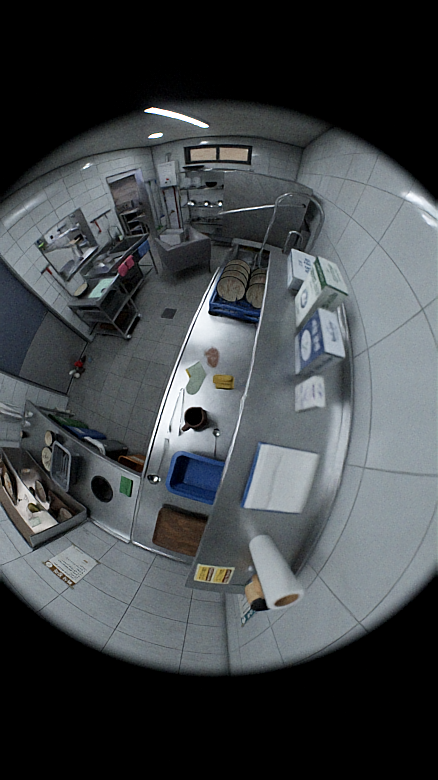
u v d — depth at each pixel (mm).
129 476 889
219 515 306
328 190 320
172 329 2139
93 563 379
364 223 203
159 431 971
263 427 359
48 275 906
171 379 1040
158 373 1976
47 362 1416
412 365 158
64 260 1112
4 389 737
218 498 318
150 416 1841
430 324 101
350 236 310
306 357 338
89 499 817
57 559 231
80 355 2036
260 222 791
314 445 346
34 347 1143
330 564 157
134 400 1888
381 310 245
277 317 436
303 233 752
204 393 1034
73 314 1567
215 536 289
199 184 1436
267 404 373
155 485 881
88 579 244
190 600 364
